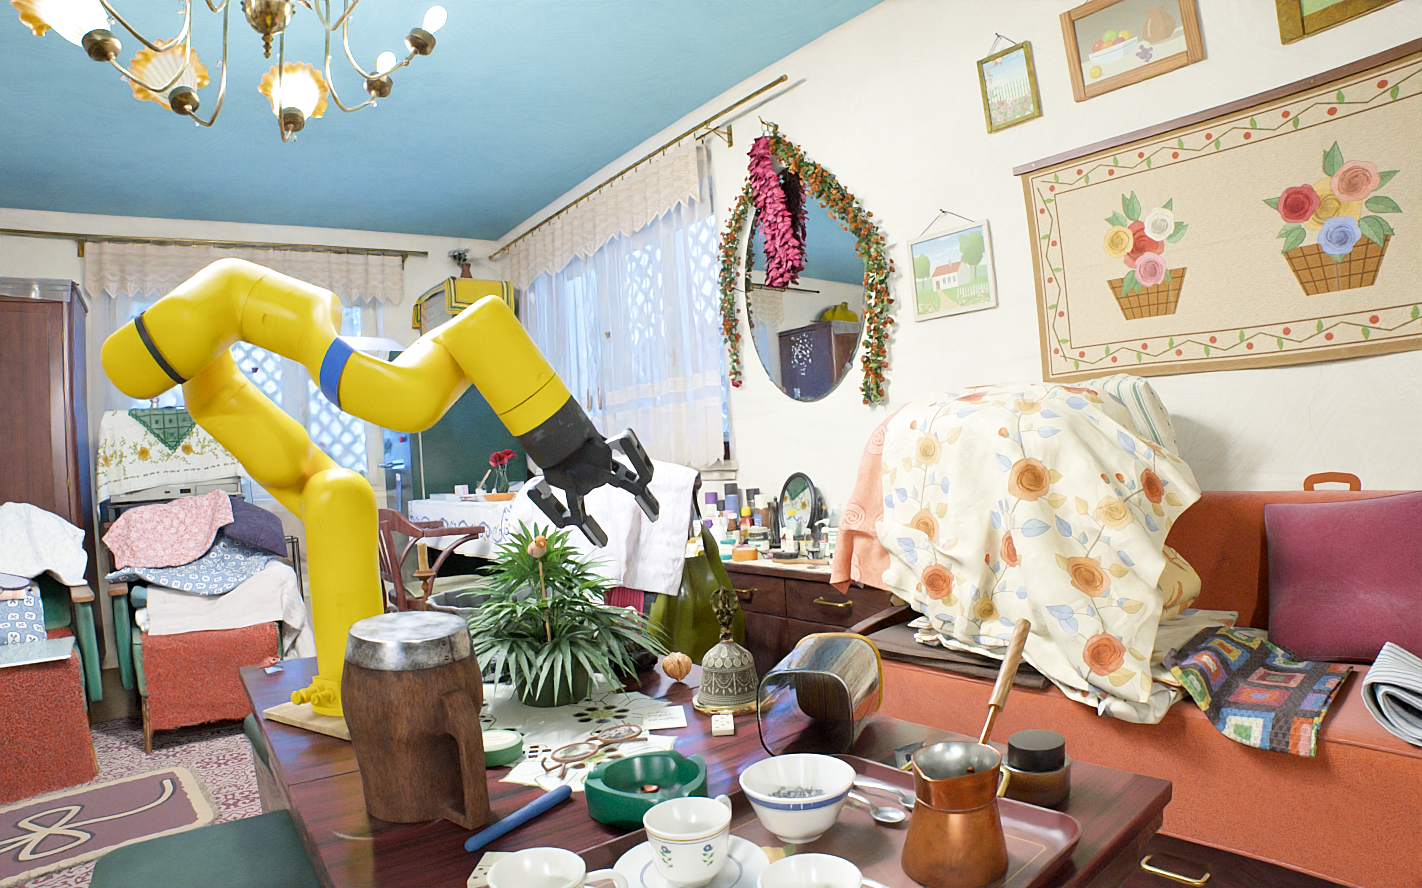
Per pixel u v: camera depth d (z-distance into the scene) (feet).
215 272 2.433
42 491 9.407
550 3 7.363
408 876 1.775
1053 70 6.295
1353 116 4.463
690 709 3.081
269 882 2.666
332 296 2.559
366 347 2.409
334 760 2.578
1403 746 2.936
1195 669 3.731
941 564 4.968
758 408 9.843
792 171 8.750
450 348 2.456
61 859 5.160
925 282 7.653
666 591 6.285
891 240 7.993
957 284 7.347
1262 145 4.945
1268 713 3.388
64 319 9.620
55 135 8.535
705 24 8.031
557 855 1.549
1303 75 4.694
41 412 9.428
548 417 2.538
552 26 7.827
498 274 16.097
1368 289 4.482
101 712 8.965
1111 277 6.071
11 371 9.211
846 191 8.231
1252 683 3.827
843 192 8.419
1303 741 3.178
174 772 6.941
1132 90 5.735
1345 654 3.955
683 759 2.334
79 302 10.355
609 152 11.667
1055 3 6.181
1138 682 3.749
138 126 8.644
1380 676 3.045
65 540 8.240
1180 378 5.672
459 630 2.179
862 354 8.426
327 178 11.386
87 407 11.254
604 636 3.128
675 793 2.228
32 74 7.195
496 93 9.300
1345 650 3.938
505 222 14.746
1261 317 5.077
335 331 2.403
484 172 12.007
